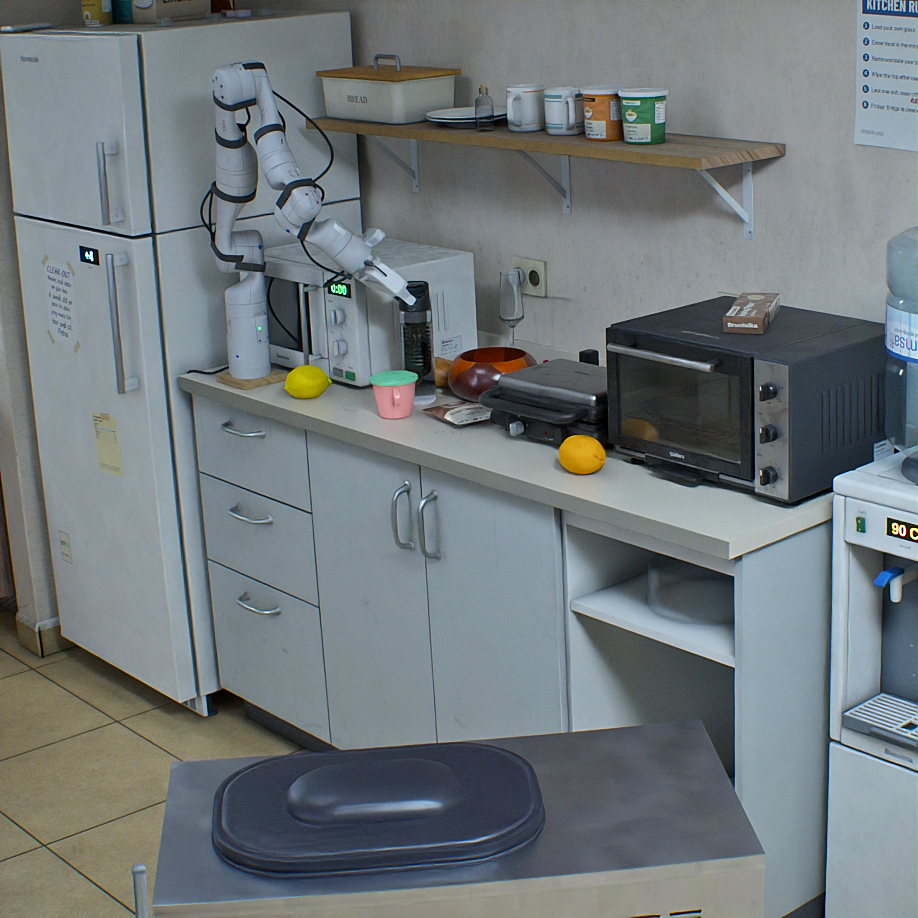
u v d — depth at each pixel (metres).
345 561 3.902
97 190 4.201
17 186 4.512
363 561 3.851
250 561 4.198
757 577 3.088
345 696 4.011
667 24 3.724
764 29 3.537
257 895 2.155
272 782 2.395
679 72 3.726
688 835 2.270
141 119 4.083
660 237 3.859
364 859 2.200
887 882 3.184
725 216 3.711
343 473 3.842
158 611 4.378
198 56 4.159
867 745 3.162
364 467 3.780
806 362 3.092
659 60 3.761
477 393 3.865
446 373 4.003
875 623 3.225
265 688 4.266
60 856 3.807
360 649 3.928
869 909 3.229
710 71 3.663
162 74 4.102
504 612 3.526
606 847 2.249
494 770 2.413
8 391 4.720
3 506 4.916
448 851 2.211
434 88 4.130
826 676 3.273
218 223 4.004
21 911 3.576
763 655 3.135
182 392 4.273
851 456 3.221
